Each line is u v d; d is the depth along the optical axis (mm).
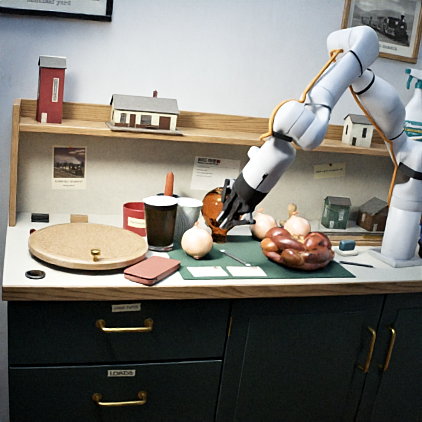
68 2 1550
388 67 1918
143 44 1653
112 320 1282
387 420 1645
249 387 1449
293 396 1503
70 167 1665
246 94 1793
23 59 1563
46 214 1607
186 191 1797
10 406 1287
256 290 1351
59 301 1231
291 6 1754
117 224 1661
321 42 1818
